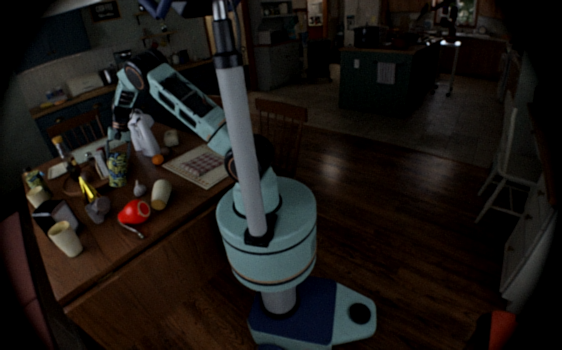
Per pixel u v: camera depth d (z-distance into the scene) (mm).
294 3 5442
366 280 1477
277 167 1789
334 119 3635
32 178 1064
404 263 1542
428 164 2445
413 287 1397
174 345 1245
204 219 1017
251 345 1227
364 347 1162
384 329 1222
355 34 3383
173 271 970
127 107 976
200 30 3995
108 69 2884
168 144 1518
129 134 1037
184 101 695
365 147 2850
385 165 2502
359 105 3799
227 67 447
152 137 1387
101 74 2955
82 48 2598
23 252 1259
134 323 888
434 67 4344
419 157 2569
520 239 1163
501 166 1539
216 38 432
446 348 1088
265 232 704
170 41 3673
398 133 3078
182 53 3726
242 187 608
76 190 1127
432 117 3421
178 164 1313
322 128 3402
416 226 1788
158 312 968
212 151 1404
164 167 1305
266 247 696
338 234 1806
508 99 1385
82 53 2703
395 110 3476
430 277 1433
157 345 1246
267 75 5110
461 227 1723
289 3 5025
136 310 880
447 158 2497
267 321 1098
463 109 3607
